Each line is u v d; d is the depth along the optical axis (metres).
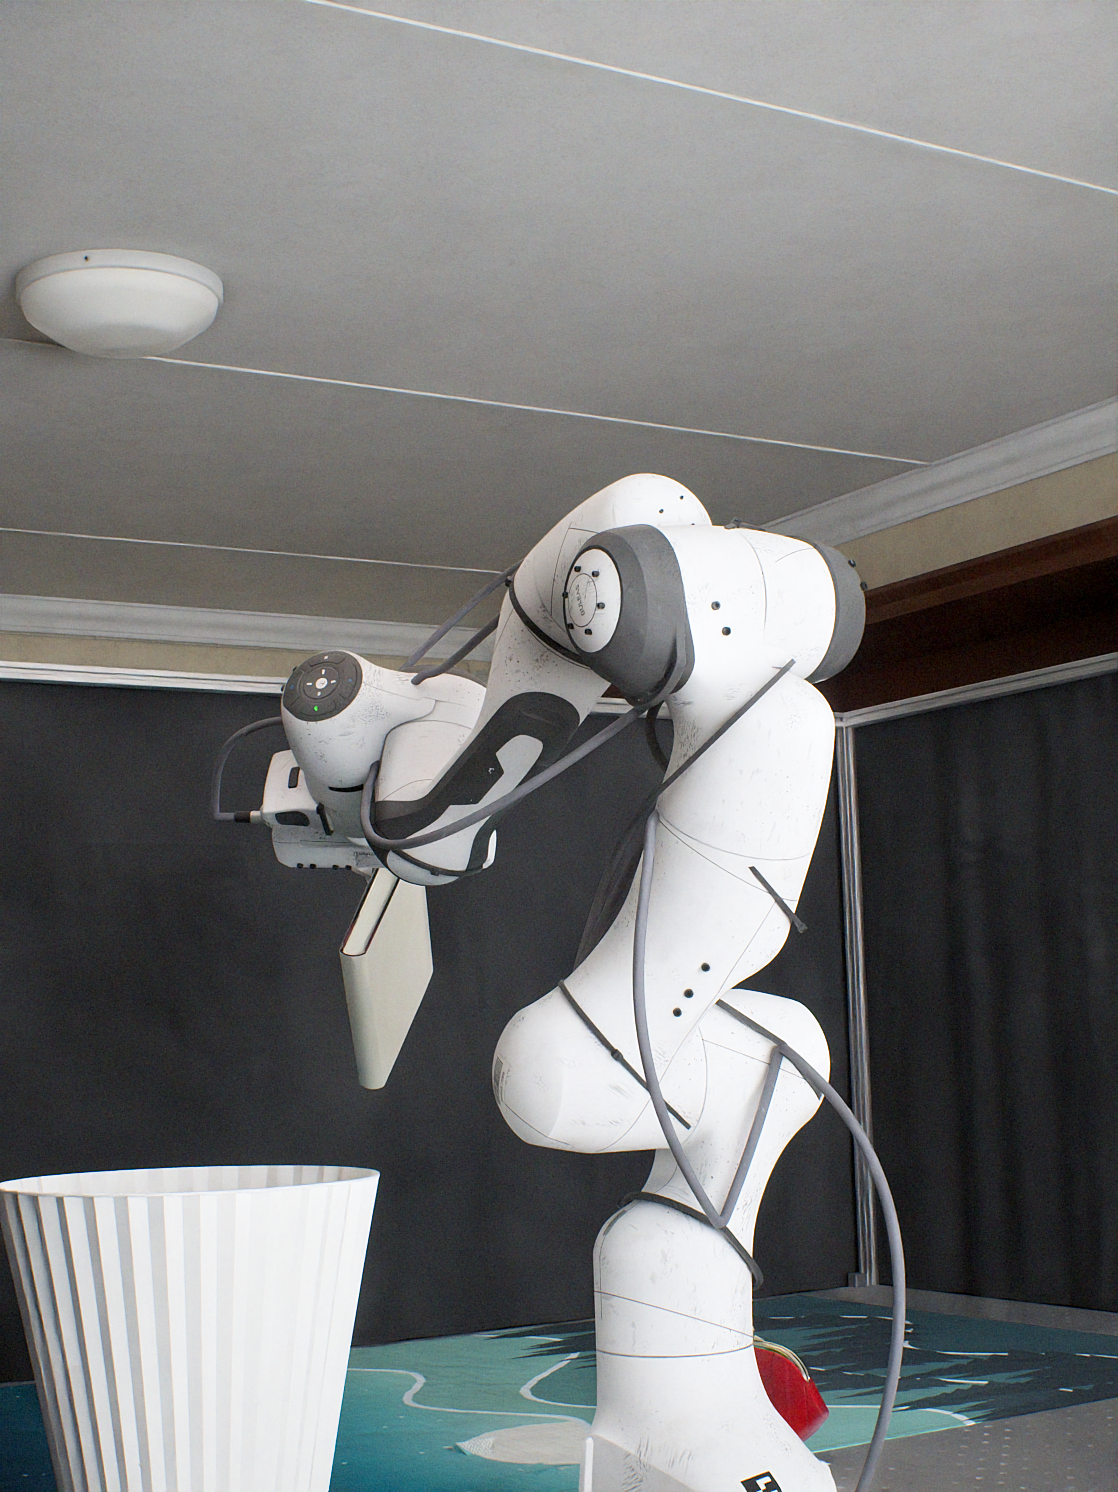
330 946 2.539
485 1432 1.915
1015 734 2.714
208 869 2.461
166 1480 1.426
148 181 2.638
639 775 2.807
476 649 5.756
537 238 2.888
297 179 2.653
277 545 4.660
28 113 2.423
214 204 2.723
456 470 4.088
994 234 2.920
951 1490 1.610
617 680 1.402
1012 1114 2.687
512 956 2.672
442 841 1.687
